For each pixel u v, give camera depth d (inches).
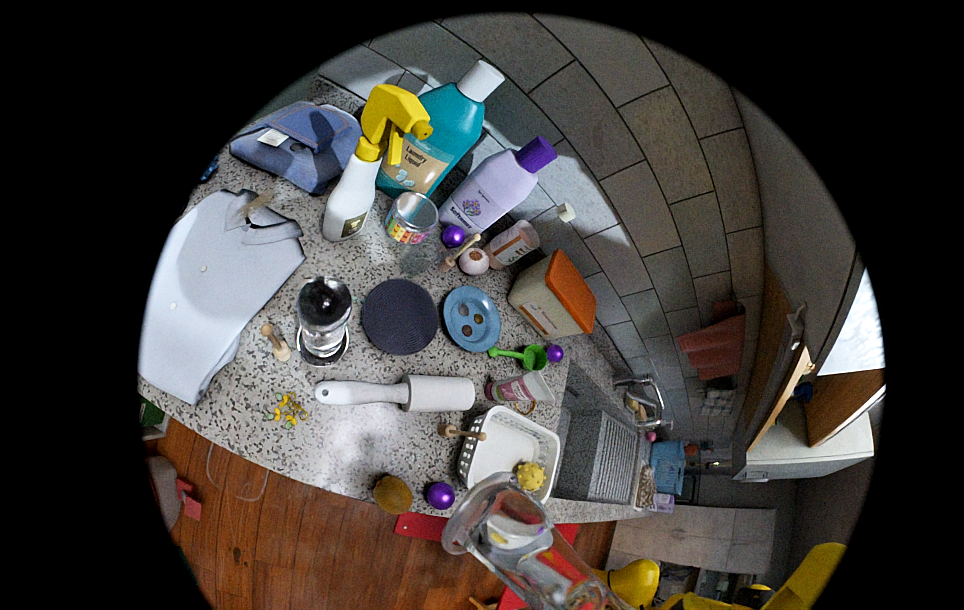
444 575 46.23
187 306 3.93
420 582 41.65
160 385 2.93
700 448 57.67
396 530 40.41
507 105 8.46
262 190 5.91
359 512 36.34
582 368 27.38
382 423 11.67
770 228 8.03
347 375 10.52
